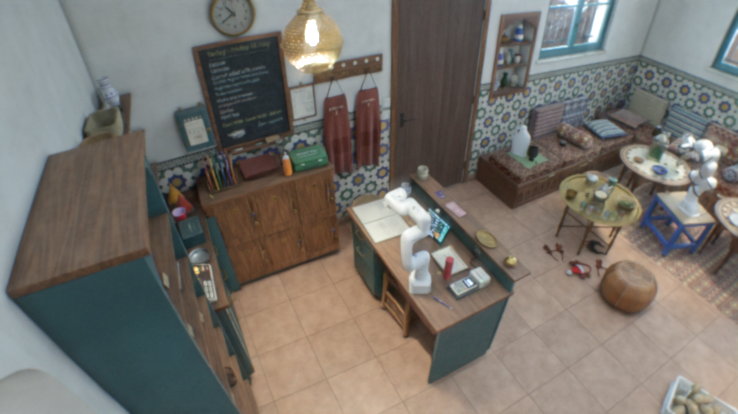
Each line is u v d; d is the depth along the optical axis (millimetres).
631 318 3103
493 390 2686
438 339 2343
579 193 3655
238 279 3312
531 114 4436
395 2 2926
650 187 4524
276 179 2983
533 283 3437
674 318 3078
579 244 3800
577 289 3366
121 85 2380
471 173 4585
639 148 4192
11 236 931
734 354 2783
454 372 2808
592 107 5001
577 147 4405
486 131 4287
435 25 3225
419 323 3148
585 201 3560
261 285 3453
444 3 3136
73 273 889
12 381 847
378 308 3269
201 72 2566
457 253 2674
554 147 4394
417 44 3259
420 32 3202
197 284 1971
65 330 968
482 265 2611
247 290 3407
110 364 1113
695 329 2983
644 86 4936
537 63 4008
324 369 2838
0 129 1023
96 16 2092
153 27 2279
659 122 4855
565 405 2570
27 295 860
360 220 2950
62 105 1618
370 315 3215
